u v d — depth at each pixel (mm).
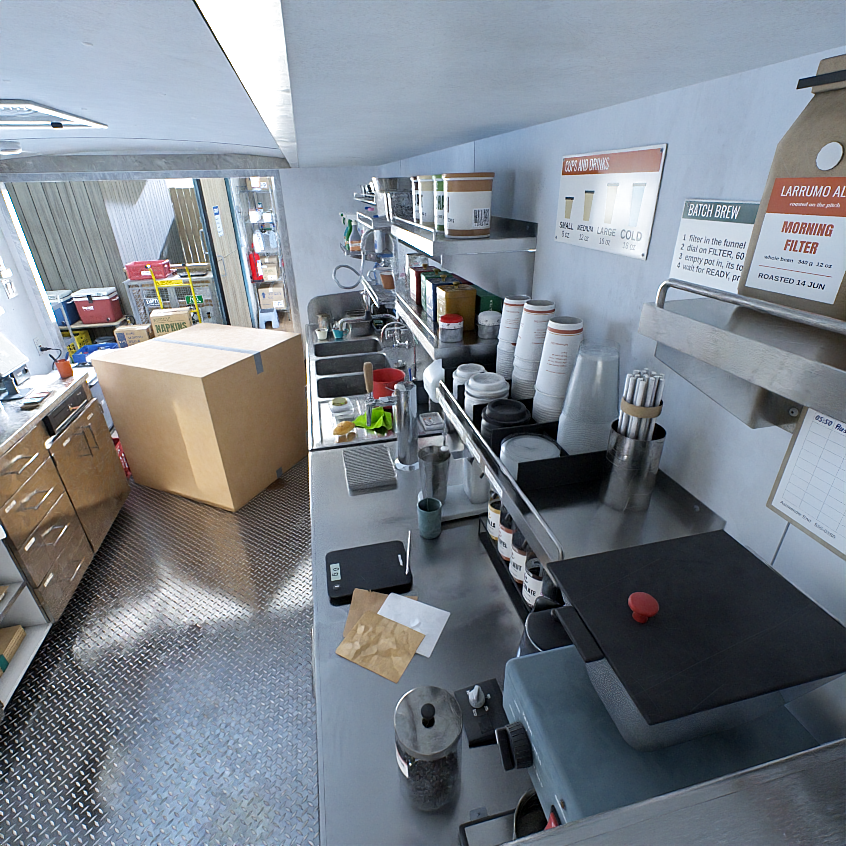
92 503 2597
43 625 2134
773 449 574
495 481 825
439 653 1051
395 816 782
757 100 540
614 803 448
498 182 1276
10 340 2862
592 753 487
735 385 522
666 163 685
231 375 2788
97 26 569
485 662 1029
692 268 657
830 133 345
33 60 776
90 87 989
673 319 420
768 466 583
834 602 524
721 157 595
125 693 1943
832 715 542
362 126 989
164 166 2951
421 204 1325
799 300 381
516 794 807
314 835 1505
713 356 382
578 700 537
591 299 913
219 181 5338
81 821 1552
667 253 704
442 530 1422
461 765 849
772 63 515
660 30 389
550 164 1001
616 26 376
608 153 805
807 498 533
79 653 2116
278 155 2846
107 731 1808
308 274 3422
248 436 3004
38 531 2109
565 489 783
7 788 1643
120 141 2315
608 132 803
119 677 2008
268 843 1489
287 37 384
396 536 1403
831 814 226
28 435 2123
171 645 2143
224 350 3009
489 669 1014
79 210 5476
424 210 1322
